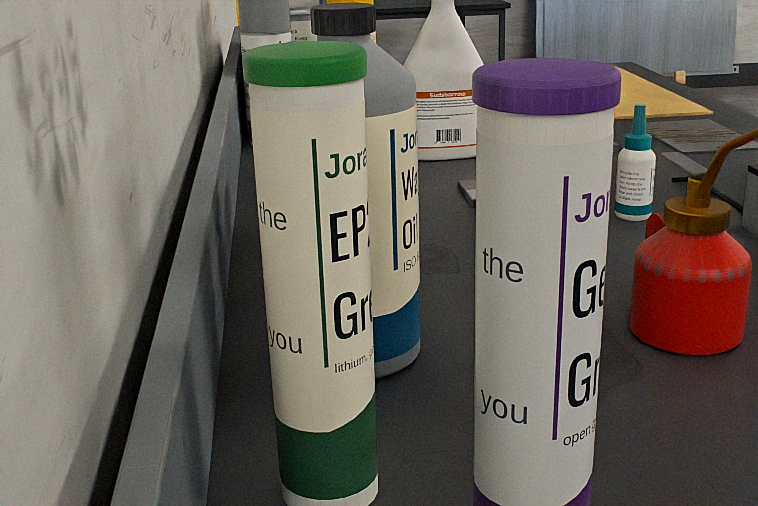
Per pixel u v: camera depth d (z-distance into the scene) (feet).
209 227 2.081
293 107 1.319
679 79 17.482
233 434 1.835
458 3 14.218
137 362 1.831
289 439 1.538
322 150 1.343
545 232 1.143
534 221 1.141
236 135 3.604
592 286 1.192
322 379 1.473
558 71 1.135
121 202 1.777
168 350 1.465
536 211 1.136
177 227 2.653
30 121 1.165
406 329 2.024
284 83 1.302
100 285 1.528
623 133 4.040
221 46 5.384
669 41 17.487
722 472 1.659
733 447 1.733
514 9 18.306
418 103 3.614
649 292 2.087
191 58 3.438
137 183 1.986
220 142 2.746
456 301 2.409
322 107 1.323
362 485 1.575
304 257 1.399
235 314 2.375
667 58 17.597
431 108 3.616
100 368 1.482
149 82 2.273
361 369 1.502
